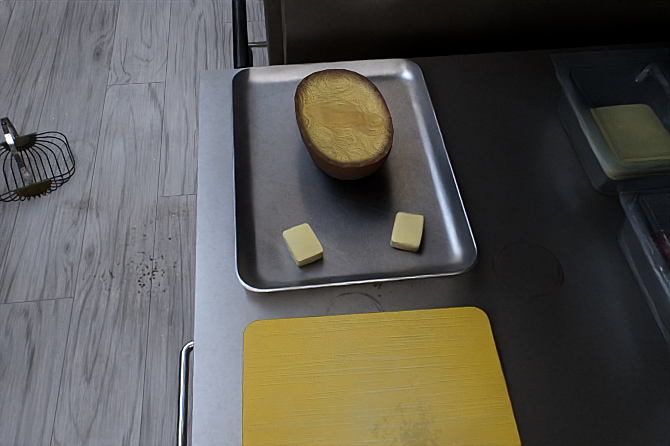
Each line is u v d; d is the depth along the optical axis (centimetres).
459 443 47.6
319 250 57.8
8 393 137.9
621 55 78.4
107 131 187.4
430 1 74.7
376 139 62.0
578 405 50.8
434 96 73.2
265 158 66.2
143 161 180.3
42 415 135.1
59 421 134.3
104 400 137.3
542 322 55.4
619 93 74.1
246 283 55.1
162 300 152.7
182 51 211.0
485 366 51.5
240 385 51.3
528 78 75.5
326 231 60.5
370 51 79.7
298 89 65.6
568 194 64.4
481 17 77.5
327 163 59.6
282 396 49.6
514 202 63.7
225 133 68.9
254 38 216.0
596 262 59.4
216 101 72.0
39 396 137.6
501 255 59.7
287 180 64.4
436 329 53.4
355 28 76.6
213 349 53.2
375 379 50.6
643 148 65.7
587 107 72.5
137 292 153.9
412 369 51.2
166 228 165.9
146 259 159.9
